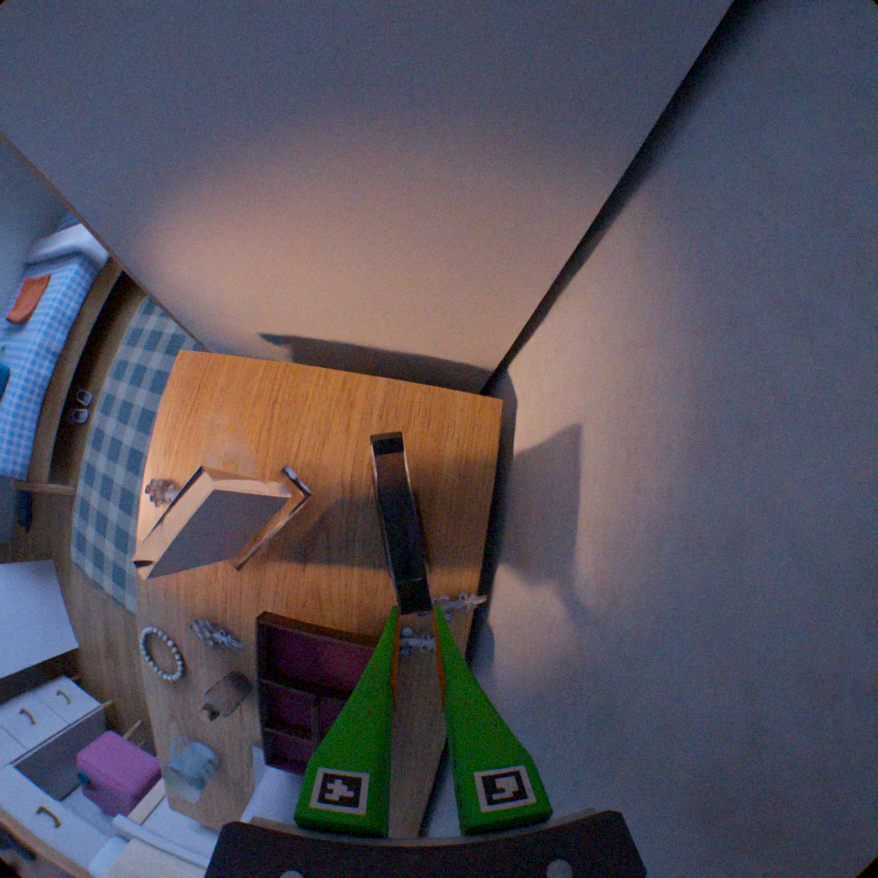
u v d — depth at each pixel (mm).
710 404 102
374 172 175
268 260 277
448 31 67
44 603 602
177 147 115
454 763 61
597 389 208
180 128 100
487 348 414
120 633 811
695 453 109
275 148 144
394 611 163
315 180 180
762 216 58
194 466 326
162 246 228
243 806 184
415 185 186
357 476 350
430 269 281
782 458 61
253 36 55
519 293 294
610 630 133
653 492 133
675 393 127
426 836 220
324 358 520
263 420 351
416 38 72
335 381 373
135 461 1051
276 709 229
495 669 266
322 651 258
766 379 71
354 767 52
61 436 975
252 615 295
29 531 768
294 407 360
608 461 181
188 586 288
